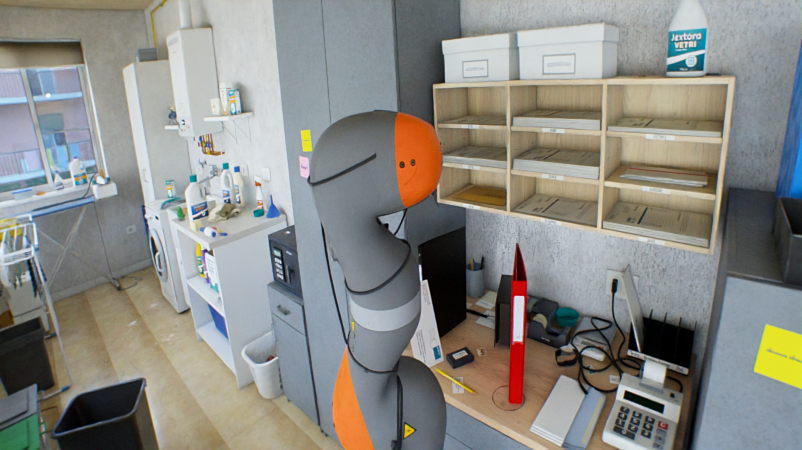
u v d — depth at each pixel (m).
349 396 0.737
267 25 2.629
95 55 4.254
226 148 3.488
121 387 1.962
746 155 1.035
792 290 0.578
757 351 0.624
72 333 3.539
